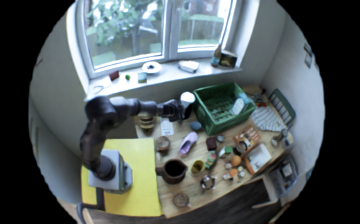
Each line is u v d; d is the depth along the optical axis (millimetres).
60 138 947
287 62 1009
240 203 1258
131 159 798
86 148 337
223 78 1173
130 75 883
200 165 792
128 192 671
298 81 934
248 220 1079
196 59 1114
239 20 891
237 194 1337
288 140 932
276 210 1061
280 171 1041
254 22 756
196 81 1084
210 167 831
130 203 630
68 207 876
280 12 640
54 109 707
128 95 939
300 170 930
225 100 1176
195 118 1051
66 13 288
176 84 1032
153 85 903
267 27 813
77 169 1147
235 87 1102
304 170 785
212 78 1123
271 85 1340
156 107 457
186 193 722
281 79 1170
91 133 313
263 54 1087
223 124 913
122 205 613
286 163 1044
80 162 1274
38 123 595
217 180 779
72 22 437
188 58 1090
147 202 649
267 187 1011
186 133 969
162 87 1004
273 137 955
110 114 277
